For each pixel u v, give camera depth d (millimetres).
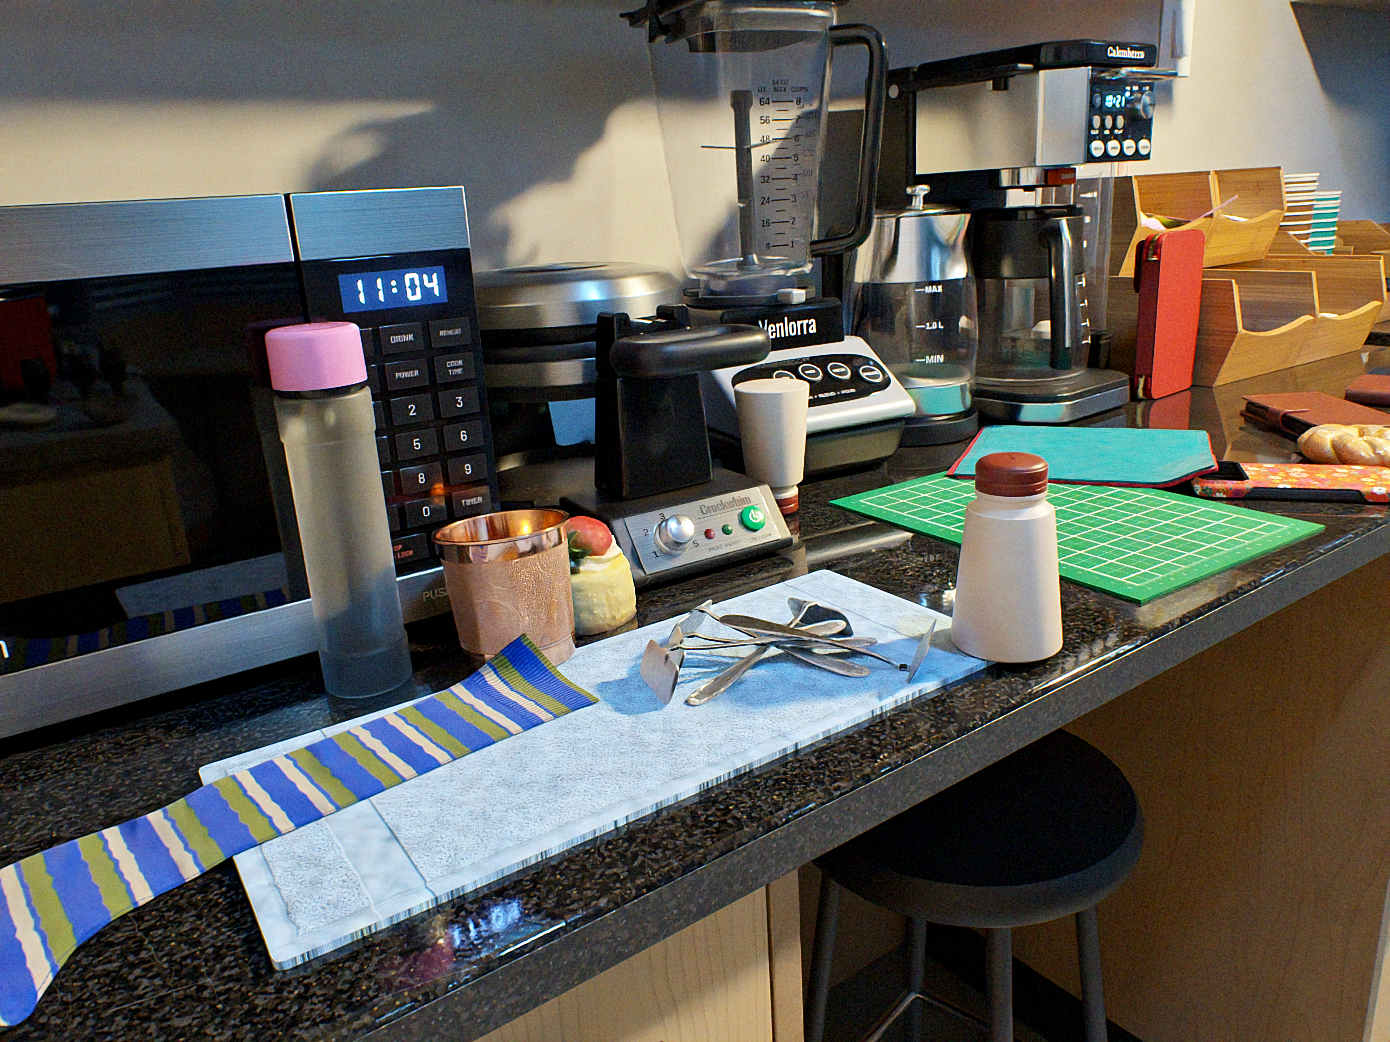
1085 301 1152
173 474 556
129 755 534
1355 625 996
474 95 988
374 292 589
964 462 967
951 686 554
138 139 836
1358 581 985
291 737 543
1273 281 1354
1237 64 1732
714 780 474
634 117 1093
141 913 410
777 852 449
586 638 644
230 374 556
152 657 561
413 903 399
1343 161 2014
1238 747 1122
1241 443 1003
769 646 583
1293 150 1895
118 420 535
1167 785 1205
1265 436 1024
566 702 549
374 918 392
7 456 511
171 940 393
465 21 969
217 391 554
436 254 605
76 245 502
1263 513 791
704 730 516
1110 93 1032
